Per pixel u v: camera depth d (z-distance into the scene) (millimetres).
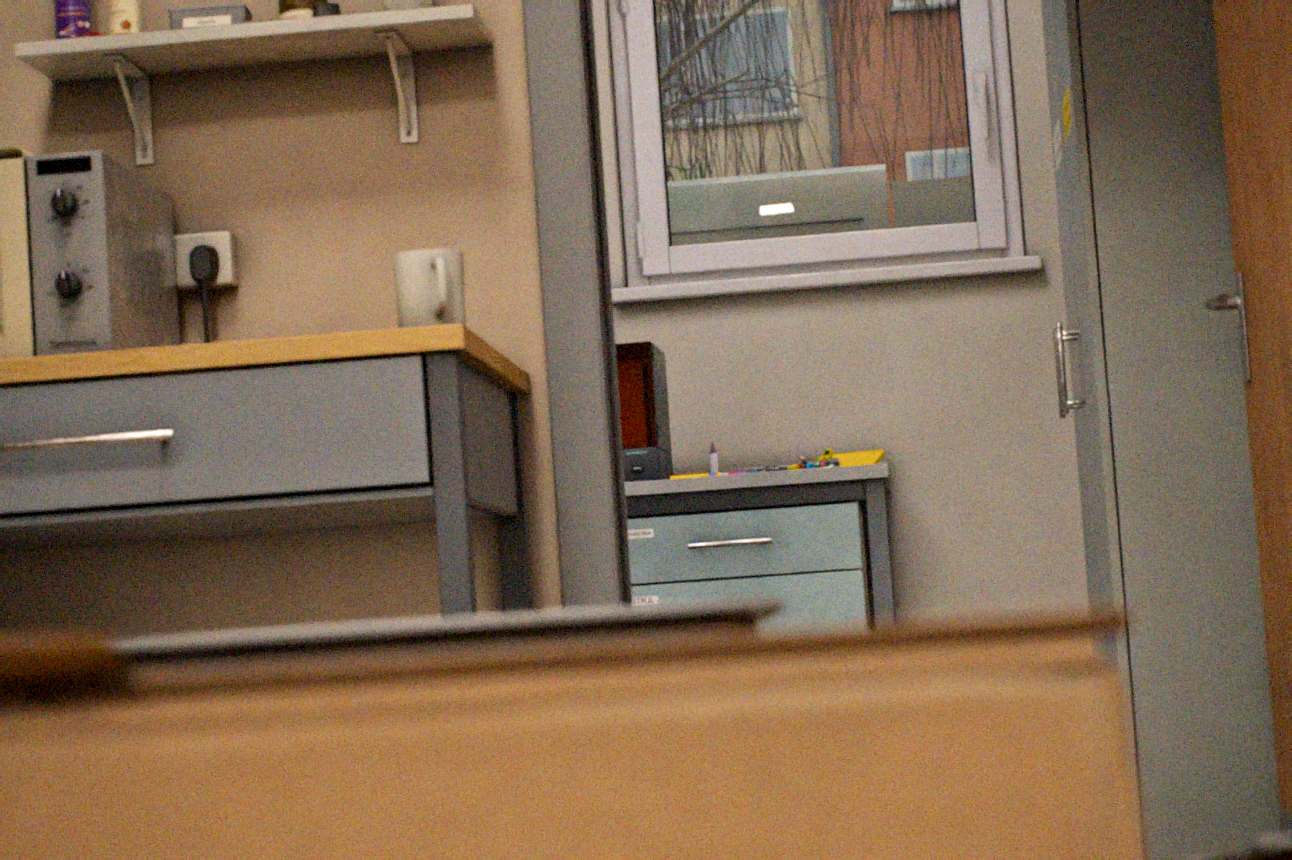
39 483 3440
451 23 3887
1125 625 665
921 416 6671
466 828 674
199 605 4018
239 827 679
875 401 6682
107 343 3644
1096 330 5259
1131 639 5213
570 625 1228
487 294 4015
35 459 3443
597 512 3974
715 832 669
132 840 680
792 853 668
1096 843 662
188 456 3428
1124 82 5284
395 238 4031
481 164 4028
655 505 6113
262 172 4054
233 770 680
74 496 3436
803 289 6714
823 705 669
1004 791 665
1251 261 4916
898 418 6675
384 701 678
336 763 678
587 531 3974
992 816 664
